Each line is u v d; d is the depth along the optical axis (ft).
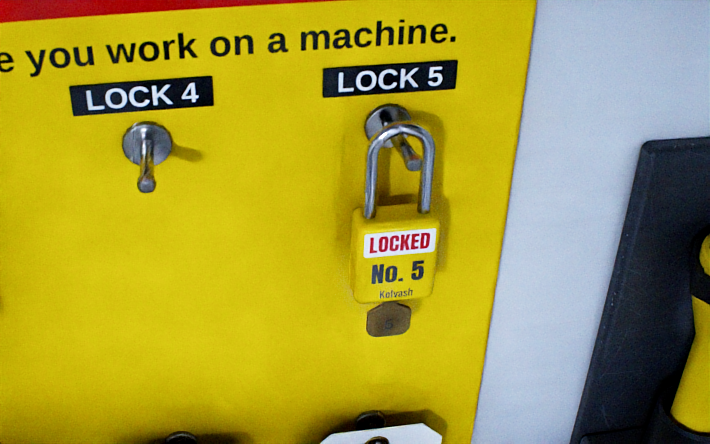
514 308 1.624
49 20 1.171
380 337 1.561
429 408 1.678
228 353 1.531
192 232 1.385
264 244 1.417
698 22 1.356
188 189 1.343
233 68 1.247
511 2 1.252
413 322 1.553
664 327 1.657
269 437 1.658
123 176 1.315
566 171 1.474
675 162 1.448
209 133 1.297
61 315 1.436
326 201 1.390
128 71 1.227
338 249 1.444
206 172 1.331
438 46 1.273
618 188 1.510
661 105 1.430
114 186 1.321
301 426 1.654
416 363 1.608
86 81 1.225
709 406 1.556
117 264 1.398
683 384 1.589
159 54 1.220
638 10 1.331
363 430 1.602
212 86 1.254
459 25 1.260
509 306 1.620
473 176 1.404
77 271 1.394
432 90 1.307
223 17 1.204
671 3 1.332
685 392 1.584
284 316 1.504
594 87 1.394
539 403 1.777
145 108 1.256
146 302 1.446
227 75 1.251
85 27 1.183
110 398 1.549
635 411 1.778
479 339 1.599
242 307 1.480
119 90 1.236
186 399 1.576
